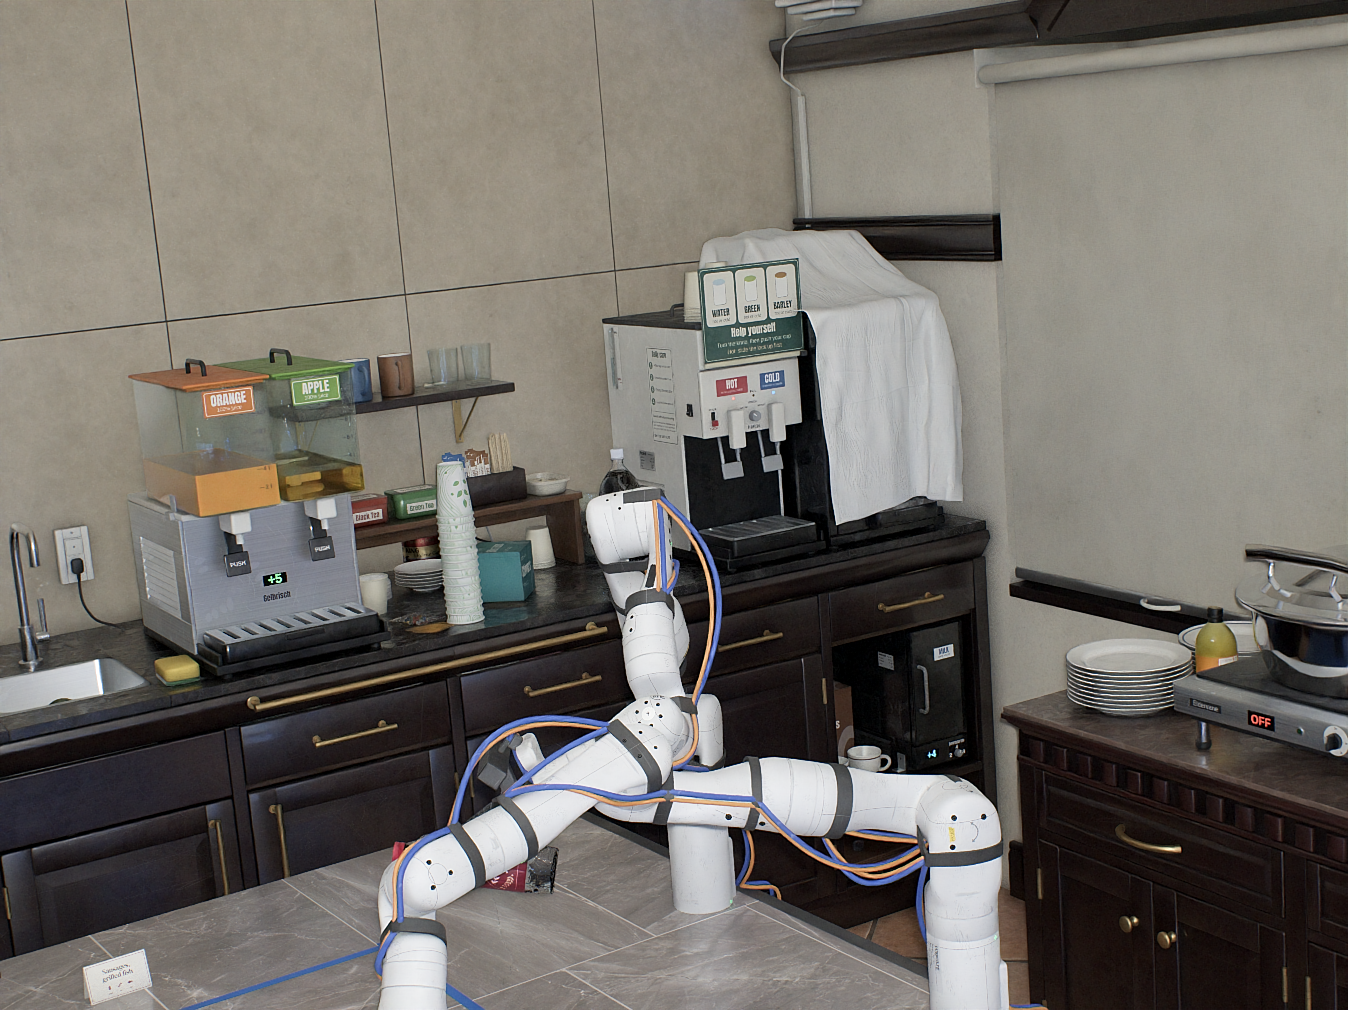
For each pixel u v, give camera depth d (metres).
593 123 4.716
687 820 2.323
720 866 2.874
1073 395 4.260
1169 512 4.067
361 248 4.433
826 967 2.657
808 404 4.381
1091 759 3.467
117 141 4.111
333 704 3.775
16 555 3.842
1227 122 3.761
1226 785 3.143
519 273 4.657
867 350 4.353
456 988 2.682
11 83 3.982
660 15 4.780
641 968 2.701
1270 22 4.150
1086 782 3.483
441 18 4.472
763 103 4.972
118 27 4.084
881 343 4.371
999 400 4.503
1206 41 3.729
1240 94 3.722
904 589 4.500
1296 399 3.726
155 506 3.830
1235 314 3.823
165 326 4.213
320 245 4.380
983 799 2.345
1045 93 4.181
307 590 3.866
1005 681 4.652
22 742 3.436
